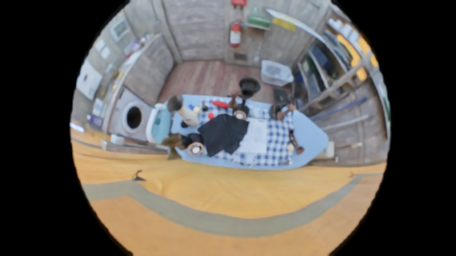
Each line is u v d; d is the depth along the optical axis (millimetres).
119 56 563
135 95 939
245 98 356
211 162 477
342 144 676
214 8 658
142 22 448
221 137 474
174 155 239
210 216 174
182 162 946
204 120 526
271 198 333
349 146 493
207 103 550
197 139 452
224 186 463
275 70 1609
